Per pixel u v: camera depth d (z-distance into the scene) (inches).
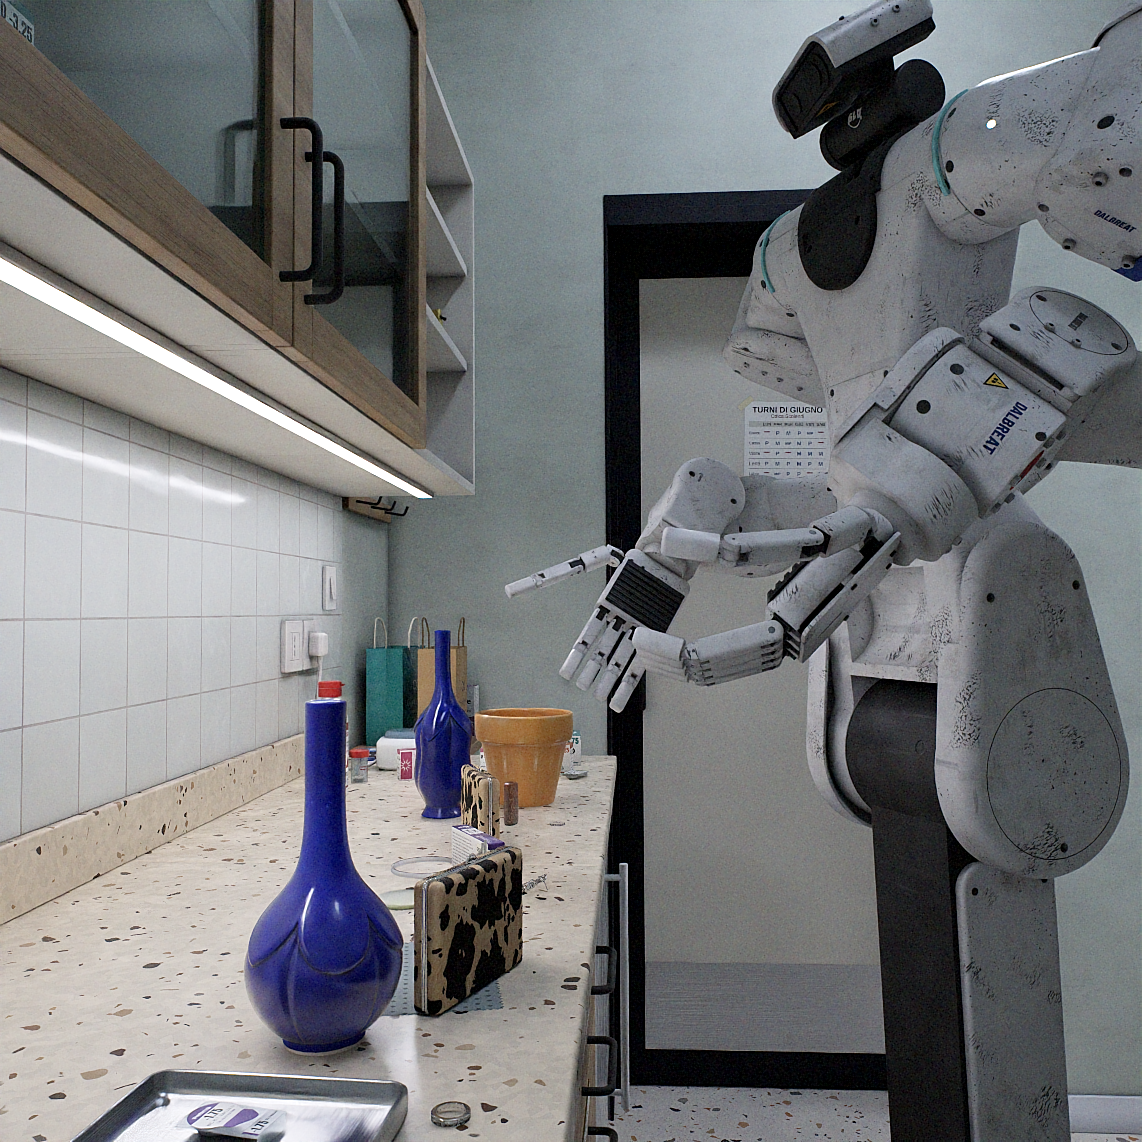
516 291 96.56
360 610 86.48
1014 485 23.53
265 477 63.66
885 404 24.19
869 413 24.34
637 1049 99.92
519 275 96.60
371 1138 21.24
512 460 95.99
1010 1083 31.84
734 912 99.81
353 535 84.51
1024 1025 32.10
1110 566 92.41
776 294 38.09
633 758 100.98
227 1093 22.99
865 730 34.63
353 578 84.40
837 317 34.17
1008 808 29.60
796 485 45.91
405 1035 26.77
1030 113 27.07
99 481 43.89
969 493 23.53
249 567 60.89
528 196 96.82
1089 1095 90.65
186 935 35.17
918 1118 33.61
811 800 99.77
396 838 50.02
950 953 31.83
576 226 96.45
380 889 40.86
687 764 100.60
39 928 36.05
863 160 33.38
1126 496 92.55
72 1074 24.62
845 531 21.71
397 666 84.50
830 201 33.79
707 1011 99.57
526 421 96.04
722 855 100.08
